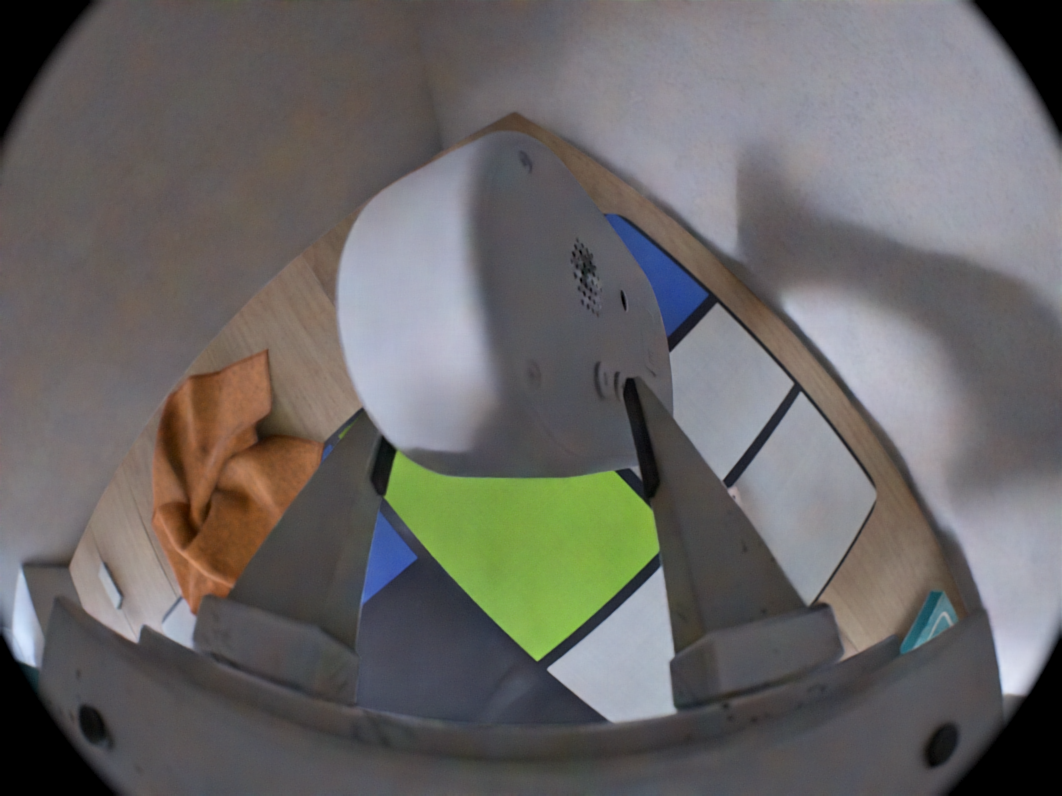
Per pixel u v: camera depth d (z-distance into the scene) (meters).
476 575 0.235
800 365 0.276
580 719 0.205
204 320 0.460
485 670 0.217
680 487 0.073
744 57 0.164
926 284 0.162
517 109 0.377
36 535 0.255
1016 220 0.075
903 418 0.239
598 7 0.203
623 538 0.241
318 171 0.447
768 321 0.286
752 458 0.254
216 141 0.293
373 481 0.077
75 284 0.228
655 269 0.294
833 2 0.088
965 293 0.135
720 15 0.149
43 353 0.215
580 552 0.239
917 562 0.224
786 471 0.251
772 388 0.268
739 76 0.179
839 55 0.114
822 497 0.245
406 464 0.254
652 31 0.194
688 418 0.263
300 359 0.277
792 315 0.296
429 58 0.399
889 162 0.137
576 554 0.239
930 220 0.135
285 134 0.362
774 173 0.217
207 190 0.330
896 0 0.056
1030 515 0.115
